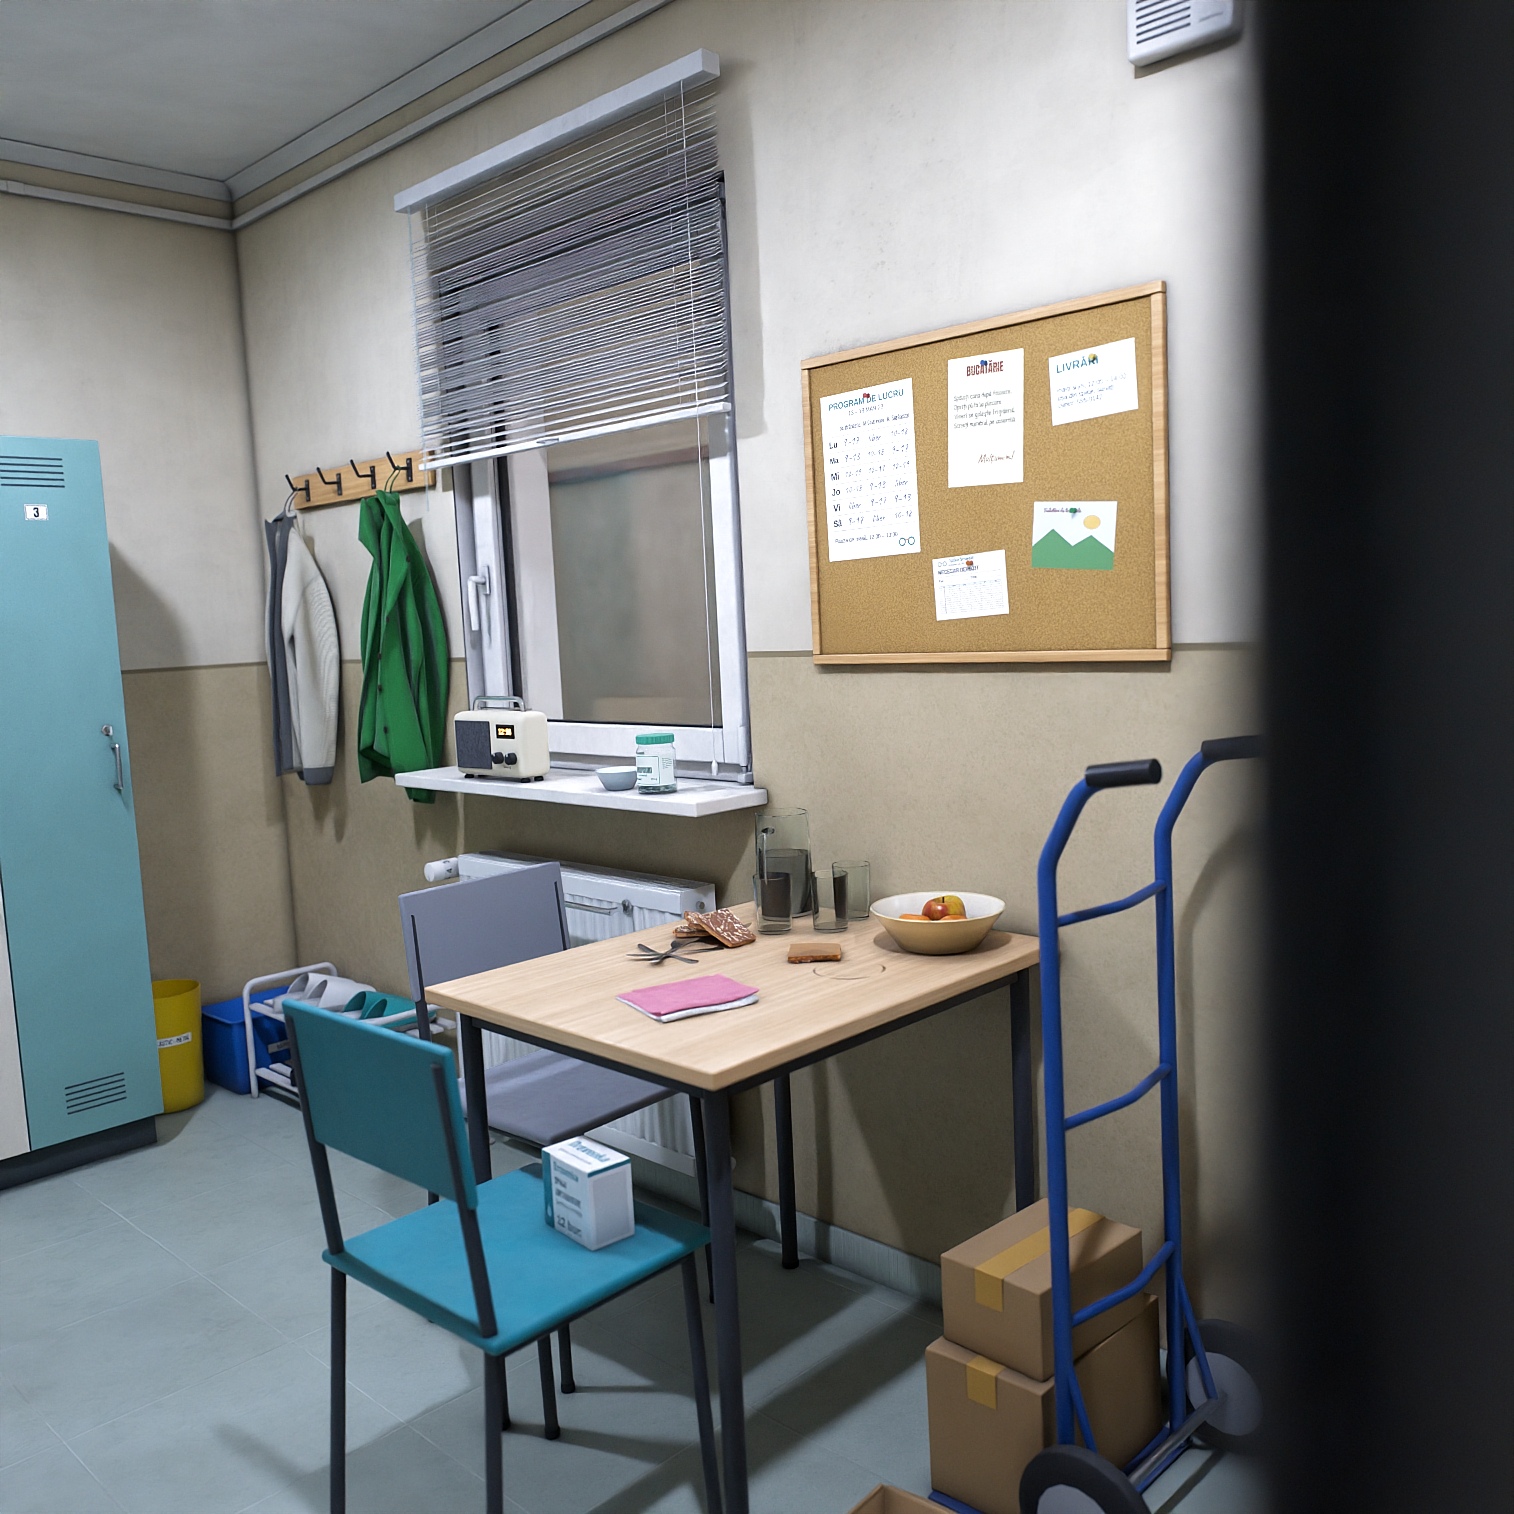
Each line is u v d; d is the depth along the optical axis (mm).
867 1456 2080
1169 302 1990
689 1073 1695
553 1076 2530
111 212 3735
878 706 2463
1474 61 155
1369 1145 178
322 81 3237
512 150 2896
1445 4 157
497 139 3063
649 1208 1945
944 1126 2462
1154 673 2072
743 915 2523
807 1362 2348
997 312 2197
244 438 4029
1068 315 2095
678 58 2637
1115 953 2174
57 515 3229
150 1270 2809
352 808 3868
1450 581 163
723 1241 1745
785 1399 2241
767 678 2652
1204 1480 1986
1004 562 2225
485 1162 2145
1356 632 171
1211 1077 2080
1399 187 162
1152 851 2108
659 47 2670
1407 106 161
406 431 3457
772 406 2564
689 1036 1813
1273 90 148
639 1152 2897
